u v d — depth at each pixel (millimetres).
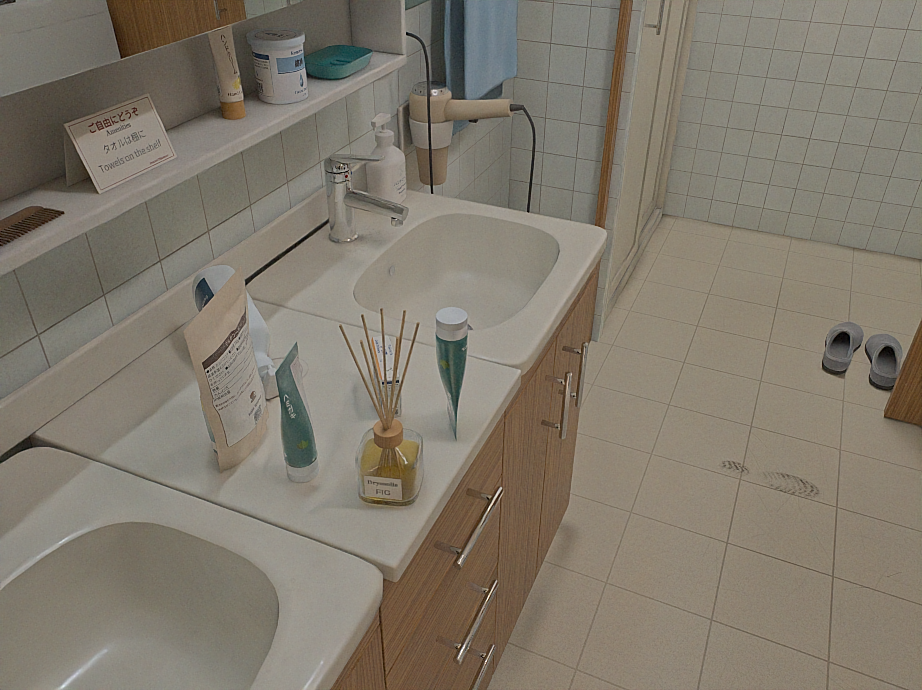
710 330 2584
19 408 900
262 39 1057
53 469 880
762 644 1619
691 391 2312
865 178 2938
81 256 952
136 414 960
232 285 855
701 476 2018
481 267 1489
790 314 2673
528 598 1700
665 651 1601
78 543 809
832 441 2139
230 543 796
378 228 1390
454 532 1009
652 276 2878
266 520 824
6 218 782
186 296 1112
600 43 2035
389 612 852
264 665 686
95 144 840
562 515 1766
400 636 906
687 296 2763
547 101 2171
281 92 1094
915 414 2177
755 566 1783
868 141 2871
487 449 1062
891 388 2326
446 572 1019
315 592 747
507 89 2150
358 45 1350
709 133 3076
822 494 1974
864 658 1599
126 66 928
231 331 844
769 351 2489
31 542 795
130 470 882
